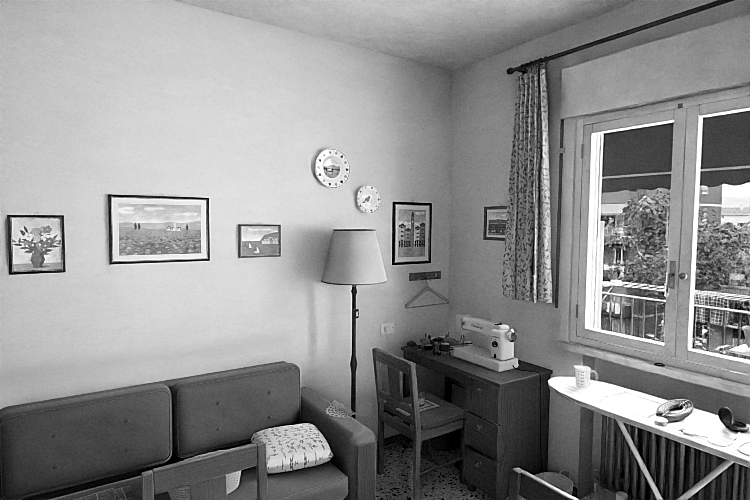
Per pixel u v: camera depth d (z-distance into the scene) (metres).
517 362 2.980
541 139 2.937
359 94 3.213
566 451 2.910
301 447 2.314
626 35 2.447
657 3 2.408
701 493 2.310
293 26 2.864
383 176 3.357
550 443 3.005
